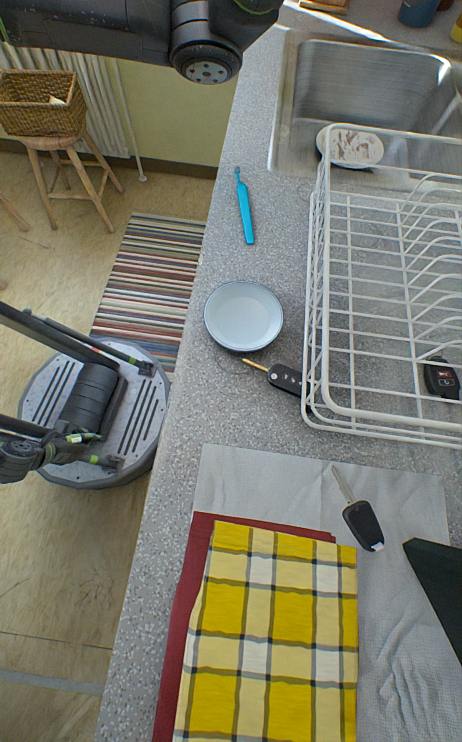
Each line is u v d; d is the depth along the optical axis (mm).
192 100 1498
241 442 383
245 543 324
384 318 436
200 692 276
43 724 924
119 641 304
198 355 426
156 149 1745
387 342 447
